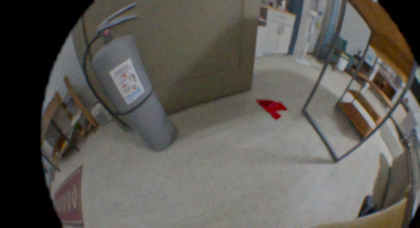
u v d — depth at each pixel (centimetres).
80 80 31.9
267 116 78.2
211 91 79.6
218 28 46.3
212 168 56.4
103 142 60.4
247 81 86.9
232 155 60.9
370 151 61.2
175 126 71.4
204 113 78.5
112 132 67.1
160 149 58.9
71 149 46.2
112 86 22.6
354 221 18.5
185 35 42.2
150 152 59.5
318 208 42.9
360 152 61.2
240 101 86.7
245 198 48.3
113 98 26.0
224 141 65.8
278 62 149.2
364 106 59.1
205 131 69.5
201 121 74.2
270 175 54.8
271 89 99.1
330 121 79.3
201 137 66.9
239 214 44.0
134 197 42.6
